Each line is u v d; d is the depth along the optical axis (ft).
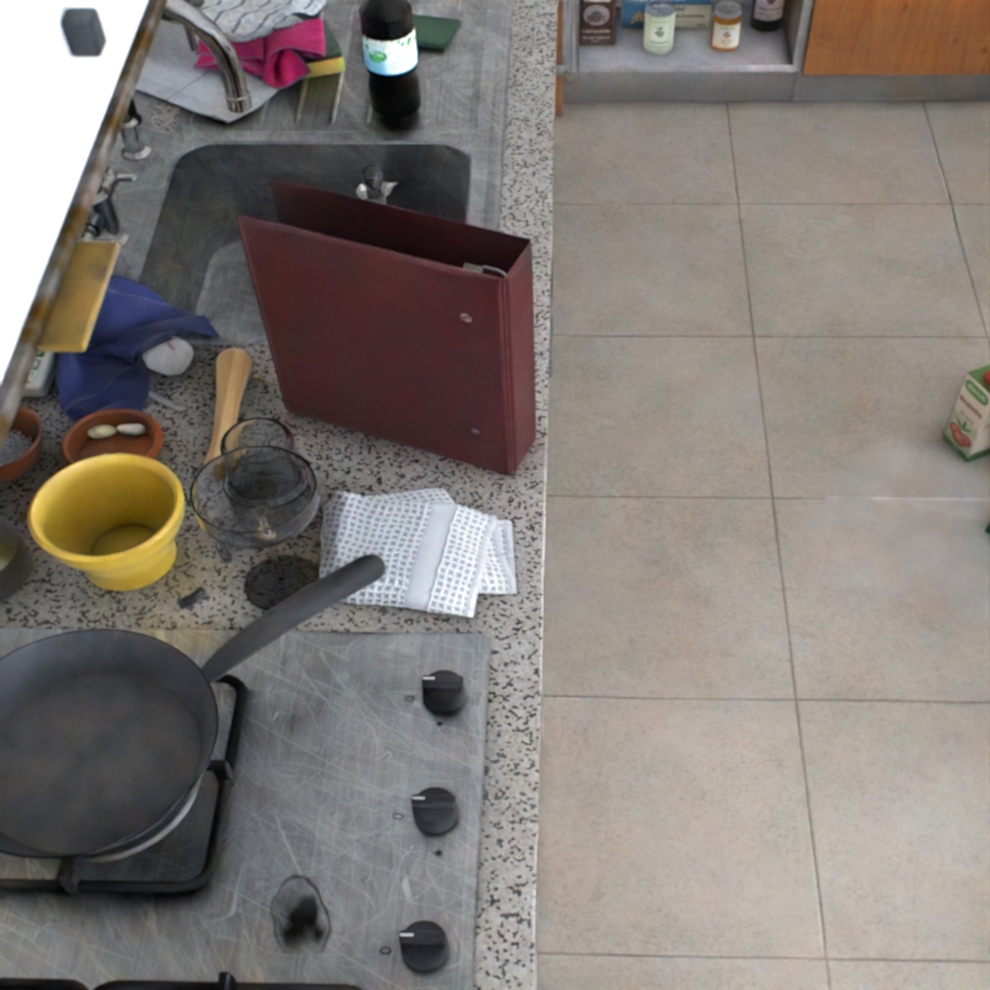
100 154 1.803
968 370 8.892
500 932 3.556
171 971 3.487
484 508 4.480
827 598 7.745
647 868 6.719
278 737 3.921
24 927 3.570
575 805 6.945
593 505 8.218
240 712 3.918
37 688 3.858
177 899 3.611
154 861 3.682
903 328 9.158
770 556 7.945
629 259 9.666
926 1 9.869
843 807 6.910
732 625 7.638
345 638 4.137
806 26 10.136
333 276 4.074
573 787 7.011
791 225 9.874
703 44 10.626
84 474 4.266
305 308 4.251
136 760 3.717
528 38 6.281
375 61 5.661
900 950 6.432
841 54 10.255
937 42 10.149
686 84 10.737
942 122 10.645
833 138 10.538
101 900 3.614
